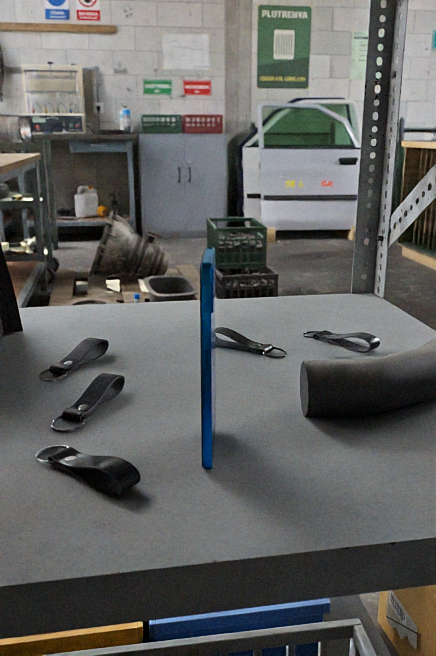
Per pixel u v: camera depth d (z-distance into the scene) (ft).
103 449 1.689
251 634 2.549
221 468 1.594
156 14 17.747
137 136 18.645
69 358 2.281
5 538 1.320
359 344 2.523
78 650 2.682
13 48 17.402
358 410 1.821
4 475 1.561
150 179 17.638
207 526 1.360
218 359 2.356
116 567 1.232
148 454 1.663
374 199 3.181
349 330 2.700
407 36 19.104
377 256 3.260
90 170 18.711
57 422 1.845
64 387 2.097
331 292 12.184
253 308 3.034
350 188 17.852
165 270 10.942
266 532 1.340
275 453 1.669
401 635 3.643
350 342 2.518
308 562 1.288
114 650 2.470
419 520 1.382
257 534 1.334
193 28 18.018
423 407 1.948
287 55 18.669
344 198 17.767
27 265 11.632
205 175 17.863
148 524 1.367
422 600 3.395
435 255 14.108
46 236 12.259
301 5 18.326
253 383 2.132
